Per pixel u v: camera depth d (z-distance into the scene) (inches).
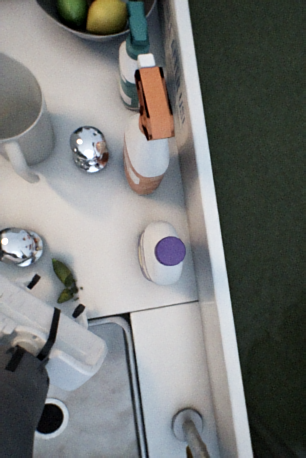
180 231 25.38
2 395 12.82
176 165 25.69
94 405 29.32
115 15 23.37
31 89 24.02
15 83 23.84
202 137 20.87
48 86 24.26
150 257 17.66
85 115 24.63
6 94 23.67
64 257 23.64
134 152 18.60
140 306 24.41
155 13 26.23
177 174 25.65
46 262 23.39
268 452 47.16
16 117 23.69
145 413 23.96
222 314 20.31
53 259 22.95
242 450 19.96
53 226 23.65
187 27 21.20
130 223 24.70
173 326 24.77
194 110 20.90
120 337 30.16
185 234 25.44
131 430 29.77
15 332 17.94
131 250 24.58
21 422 12.59
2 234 20.06
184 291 25.12
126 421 29.74
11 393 13.23
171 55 23.57
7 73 23.78
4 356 15.57
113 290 24.13
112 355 29.91
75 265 23.74
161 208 25.23
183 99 21.86
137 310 24.47
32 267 23.19
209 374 24.58
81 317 21.93
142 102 15.68
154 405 24.11
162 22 25.04
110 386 29.69
